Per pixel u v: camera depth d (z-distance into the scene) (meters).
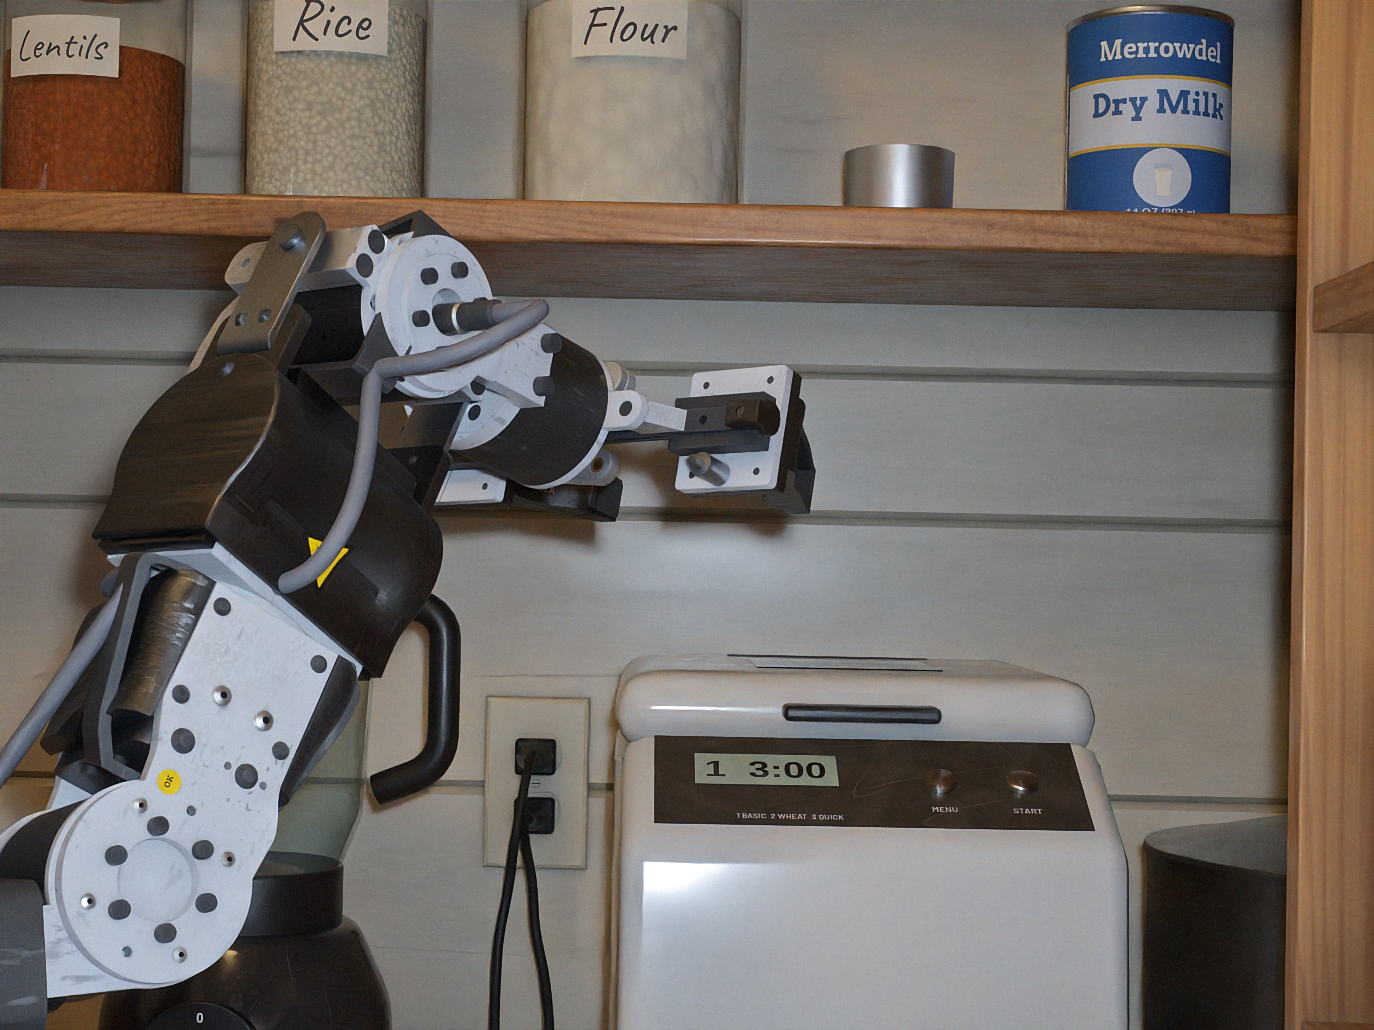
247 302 0.732
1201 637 1.510
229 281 0.762
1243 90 1.517
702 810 1.075
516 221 1.245
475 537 1.515
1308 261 0.925
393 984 1.511
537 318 0.725
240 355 0.715
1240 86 1.517
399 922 1.512
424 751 1.247
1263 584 1.511
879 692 1.154
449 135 1.520
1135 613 1.511
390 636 0.730
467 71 1.521
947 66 1.518
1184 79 1.350
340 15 1.316
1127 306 1.495
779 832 1.063
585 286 1.446
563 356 0.810
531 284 1.442
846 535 1.513
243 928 1.211
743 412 0.802
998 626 1.512
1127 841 1.509
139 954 0.627
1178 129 1.349
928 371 1.517
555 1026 1.510
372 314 0.732
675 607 1.513
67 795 0.701
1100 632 1.511
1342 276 0.880
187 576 0.665
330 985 1.214
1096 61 1.367
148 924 0.631
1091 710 1.163
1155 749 1.509
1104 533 1.512
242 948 1.201
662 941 1.048
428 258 0.741
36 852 0.641
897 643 1.512
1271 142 1.516
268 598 0.692
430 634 1.248
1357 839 0.920
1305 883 0.920
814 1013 1.046
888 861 1.055
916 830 1.067
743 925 1.050
